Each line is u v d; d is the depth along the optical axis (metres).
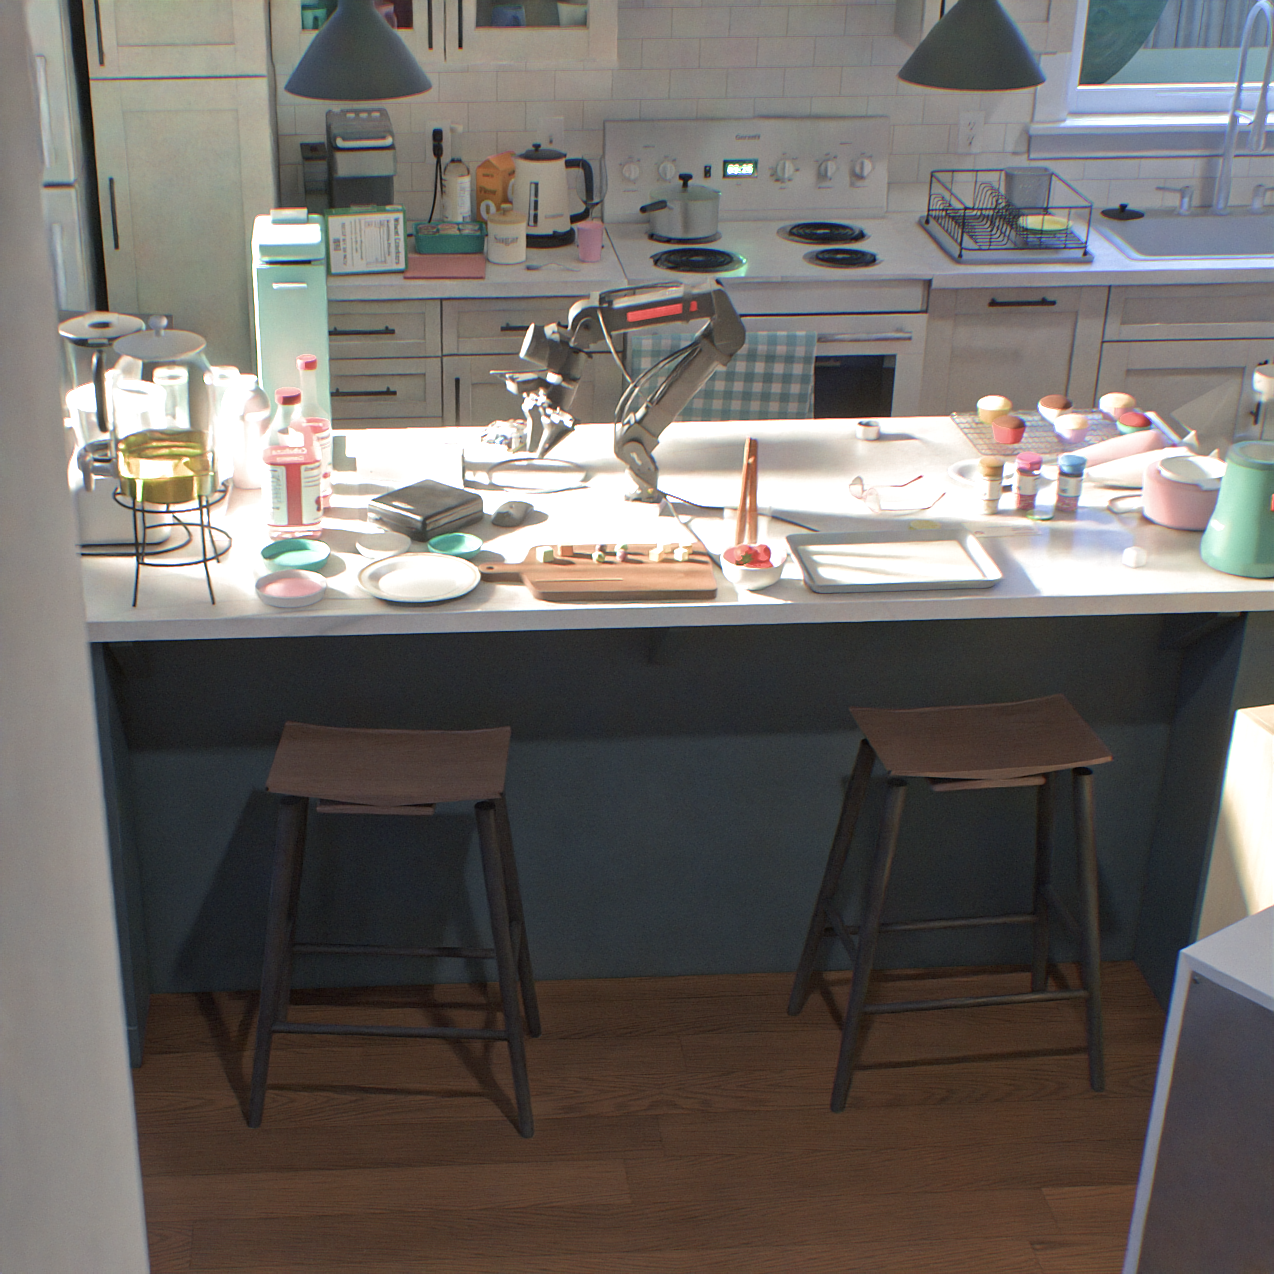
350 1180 3.902
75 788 1.280
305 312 4.201
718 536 4.039
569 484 4.259
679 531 4.061
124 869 4.025
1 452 1.050
